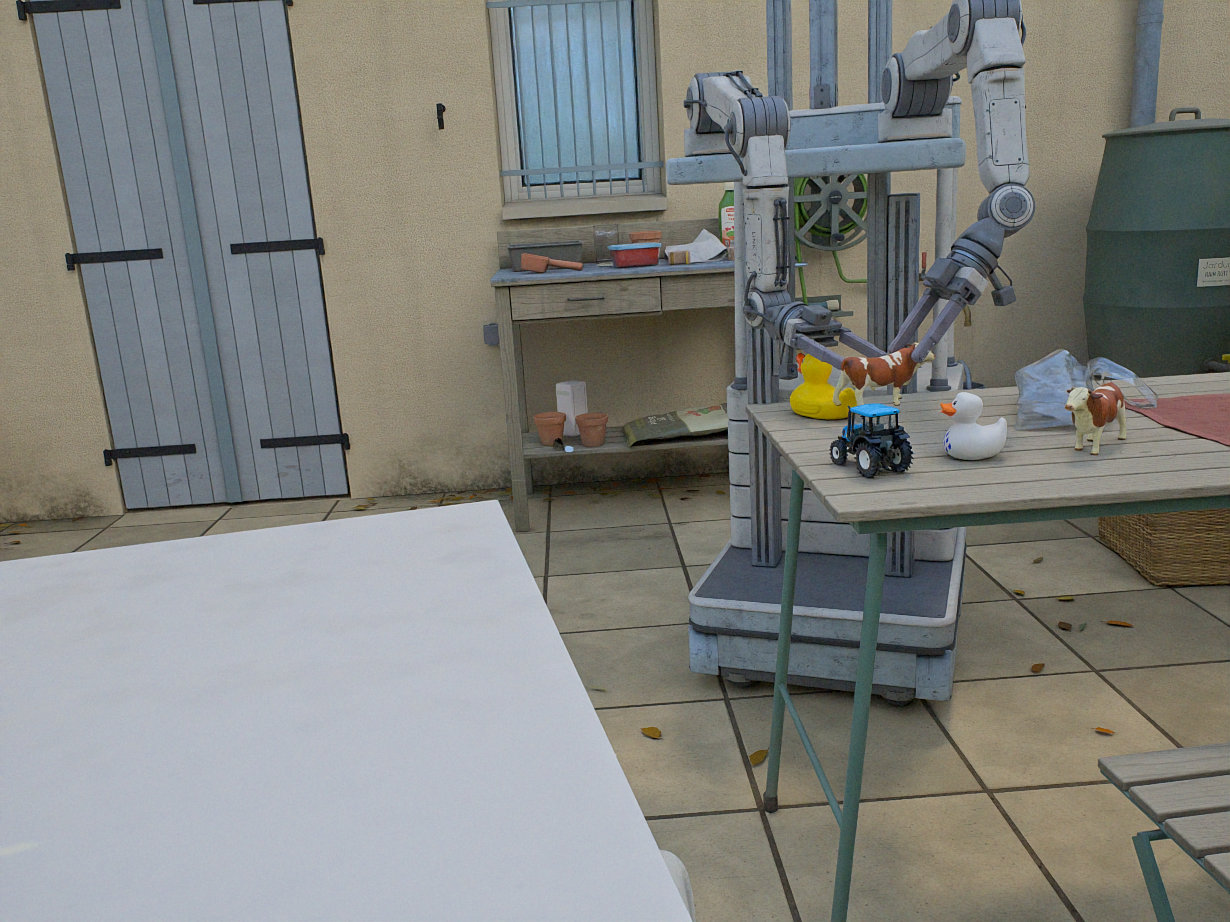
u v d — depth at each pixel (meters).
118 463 3.828
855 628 2.067
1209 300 3.163
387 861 0.320
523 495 3.359
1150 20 3.500
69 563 0.623
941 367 2.197
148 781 0.374
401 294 3.716
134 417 3.788
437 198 3.637
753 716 2.125
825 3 1.933
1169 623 2.434
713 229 3.626
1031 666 2.265
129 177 3.573
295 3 3.455
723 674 2.220
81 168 3.559
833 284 3.780
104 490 3.850
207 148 3.561
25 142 3.526
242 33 3.473
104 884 0.317
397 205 3.637
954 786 1.839
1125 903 1.525
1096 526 3.117
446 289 3.719
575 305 3.206
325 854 0.325
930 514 1.131
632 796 0.347
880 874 1.620
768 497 2.289
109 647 0.495
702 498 3.638
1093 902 1.531
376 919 0.294
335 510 3.768
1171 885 1.557
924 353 1.437
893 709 2.117
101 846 0.337
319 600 0.539
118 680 0.459
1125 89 3.652
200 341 3.728
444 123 3.574
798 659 2.139
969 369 3.659
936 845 1.681
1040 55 3.609
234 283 3.682
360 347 3.758
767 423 1.560
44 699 0.445
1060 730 2.001
